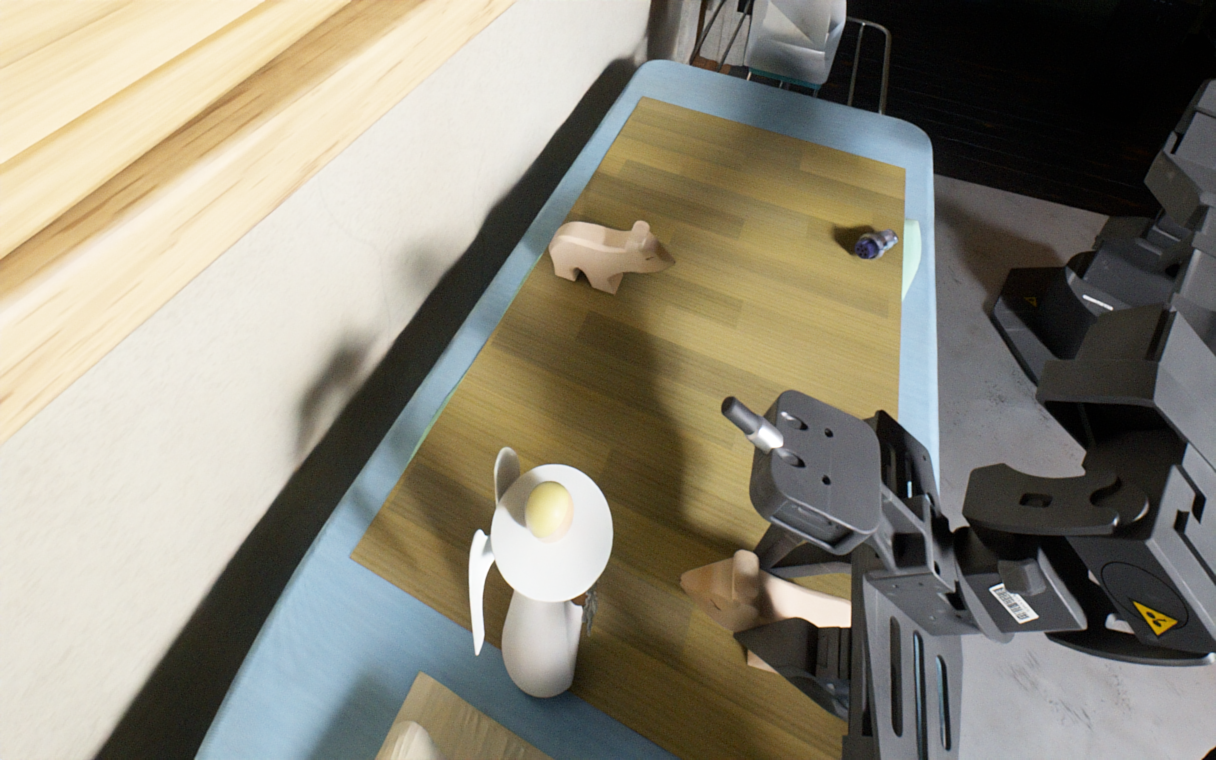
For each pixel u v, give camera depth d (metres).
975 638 0.503
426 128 0.565
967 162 2.138
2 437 0.088
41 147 0.095
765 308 0.587
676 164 0.748
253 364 0.431
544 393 0.514
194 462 0.402
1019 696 0.474
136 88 0.108
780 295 0.600
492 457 0.471
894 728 0.280
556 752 0.346
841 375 0.534
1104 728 0.458
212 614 0.451
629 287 0.602
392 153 0.526
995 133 2.274
